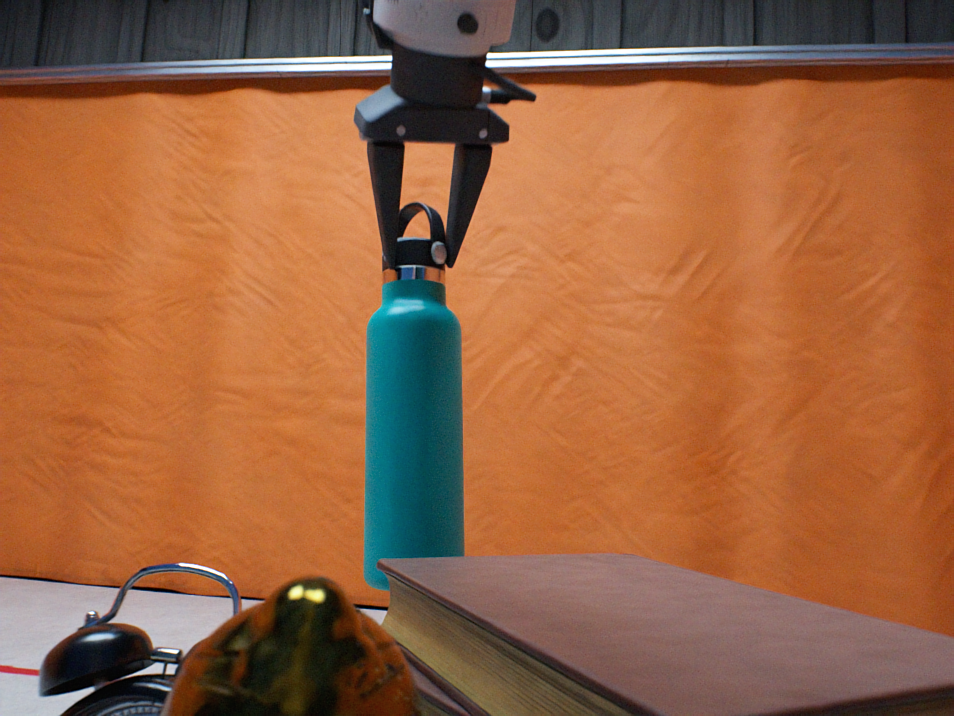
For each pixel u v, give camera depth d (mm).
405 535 503
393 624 398
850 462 939
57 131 1170
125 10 1295
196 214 1117
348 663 145
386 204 511
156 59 1287
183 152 1135
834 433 946
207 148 1127
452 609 324
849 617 330
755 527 948
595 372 1000
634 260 1006
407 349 524
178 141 1138
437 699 321
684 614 321
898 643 287
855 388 949
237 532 1040
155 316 1105
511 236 1032
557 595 345
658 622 304
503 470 990
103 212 1138
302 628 146
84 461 1083
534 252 1025
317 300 1066
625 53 1014
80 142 1163
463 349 1020
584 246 1023
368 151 504
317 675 141
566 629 285
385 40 471
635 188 1020
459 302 1032
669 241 999
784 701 214
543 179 1037
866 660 261
